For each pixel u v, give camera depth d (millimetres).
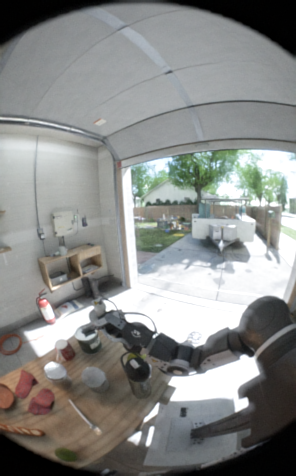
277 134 751
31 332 1276
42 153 1476
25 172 1345
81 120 1150
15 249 1359
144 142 1572
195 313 1687
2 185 1123
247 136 980
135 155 1849
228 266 2949
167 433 208
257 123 800
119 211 2230
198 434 132
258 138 955
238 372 716
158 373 427
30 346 1055
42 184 1581
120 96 858
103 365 470
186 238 6025
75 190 2038
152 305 1967
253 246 4133
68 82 547
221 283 2312
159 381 387
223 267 2938
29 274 1520
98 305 391
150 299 2118
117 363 486
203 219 4260
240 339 185
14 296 1313
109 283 2682
